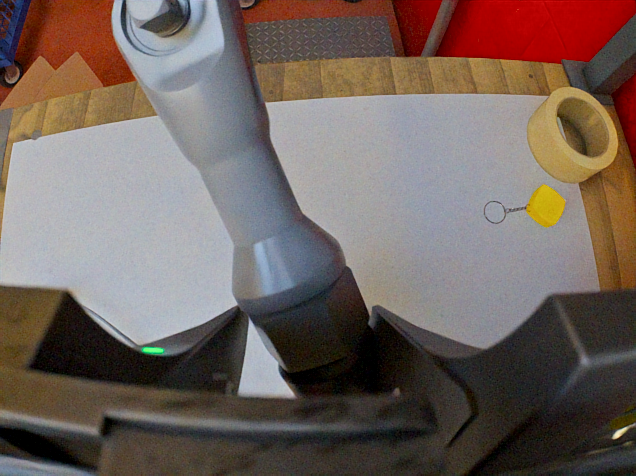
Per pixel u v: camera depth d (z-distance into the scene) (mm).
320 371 132
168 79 103
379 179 423
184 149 113
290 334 125
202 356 93
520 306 398
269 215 119
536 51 642
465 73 462
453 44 1011
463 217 418
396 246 408
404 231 411
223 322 117
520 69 469
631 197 435
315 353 128
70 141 422
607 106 466
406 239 410
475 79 461
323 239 128
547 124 396
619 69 403
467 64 466
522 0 645
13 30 1239
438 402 78
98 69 1415
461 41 958
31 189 407
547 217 402
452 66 464
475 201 422
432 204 419
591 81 457
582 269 409
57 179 411
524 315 395
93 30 1464
